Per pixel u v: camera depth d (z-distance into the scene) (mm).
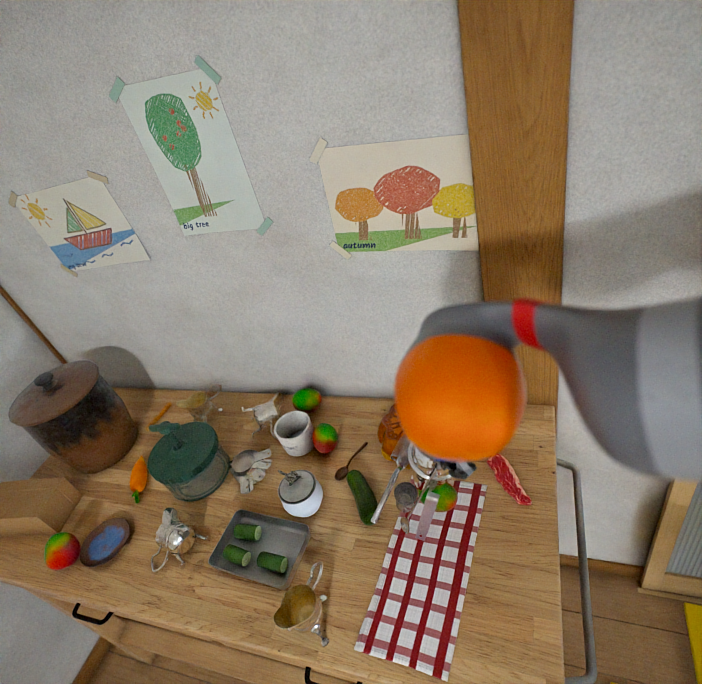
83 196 1102
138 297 1297
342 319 1139
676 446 311
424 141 804
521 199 814
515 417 414
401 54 727
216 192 990
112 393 1325
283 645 865
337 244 995
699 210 759
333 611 889
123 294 1306
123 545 1107
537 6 635
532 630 785
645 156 729
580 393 356
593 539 1477
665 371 309
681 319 319
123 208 1094
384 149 832
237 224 1033
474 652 782
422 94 756
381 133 816
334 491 1093
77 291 1355
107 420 1281
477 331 460
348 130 828
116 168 1023
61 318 1471
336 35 734
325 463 1162
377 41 724
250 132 881
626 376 324
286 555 998
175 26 792
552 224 828
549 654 755
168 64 838
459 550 914
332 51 751
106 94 911
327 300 1111
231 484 1187
